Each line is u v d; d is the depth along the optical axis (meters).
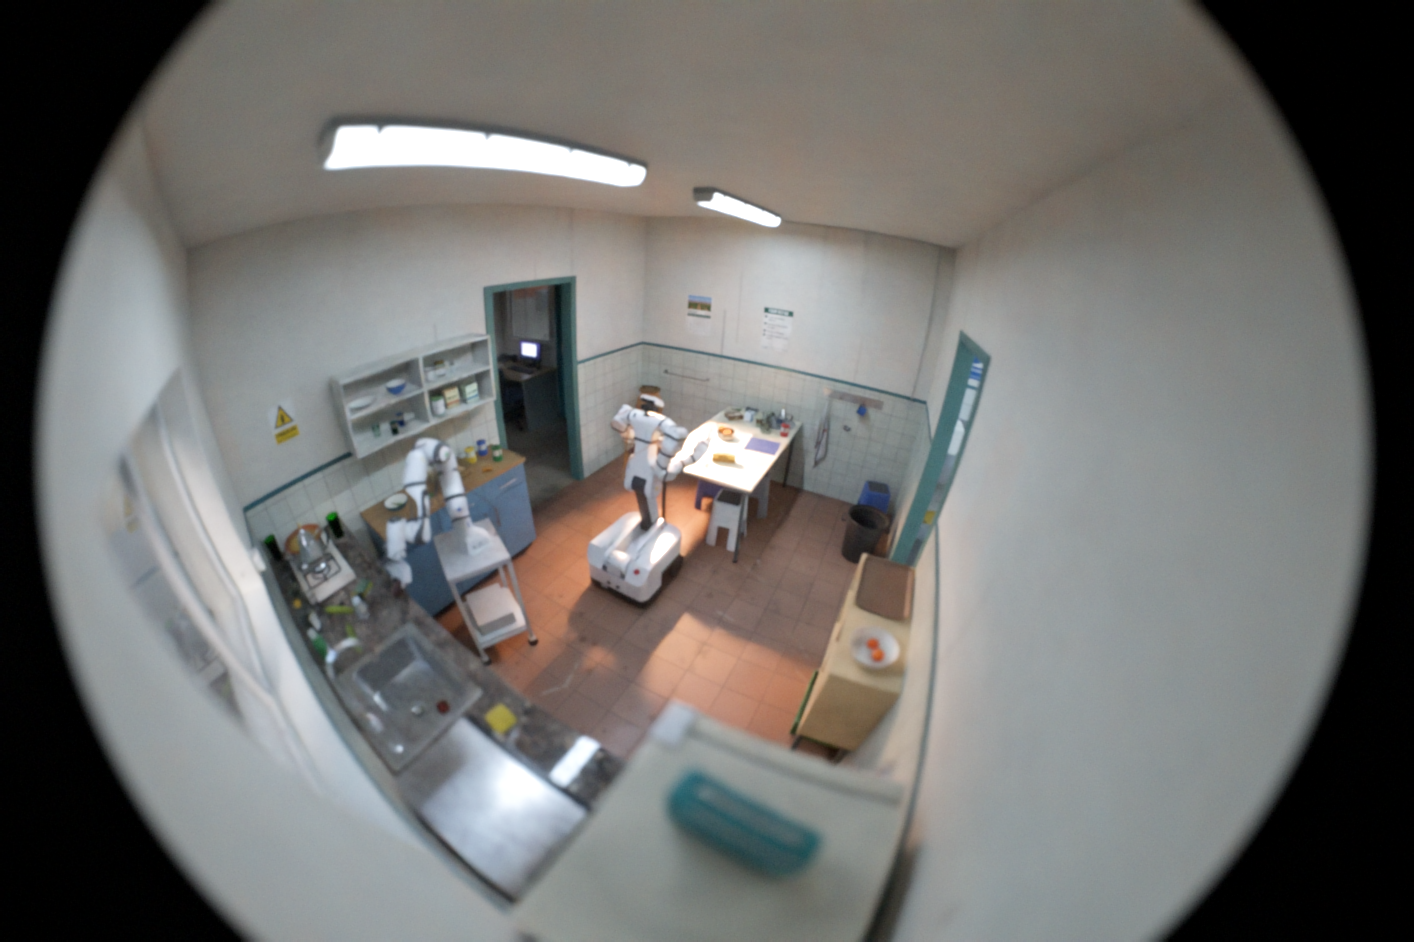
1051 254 0.796
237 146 0.278
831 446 4.105
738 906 0.398
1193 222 0.200
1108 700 0.279
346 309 1.691
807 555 3.455
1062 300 0.728
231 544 0.796
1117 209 0.413
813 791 0.610
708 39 0.449
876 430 3.824
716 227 3.732
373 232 1.667
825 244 3.360
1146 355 0.371
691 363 4.460
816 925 0.350
